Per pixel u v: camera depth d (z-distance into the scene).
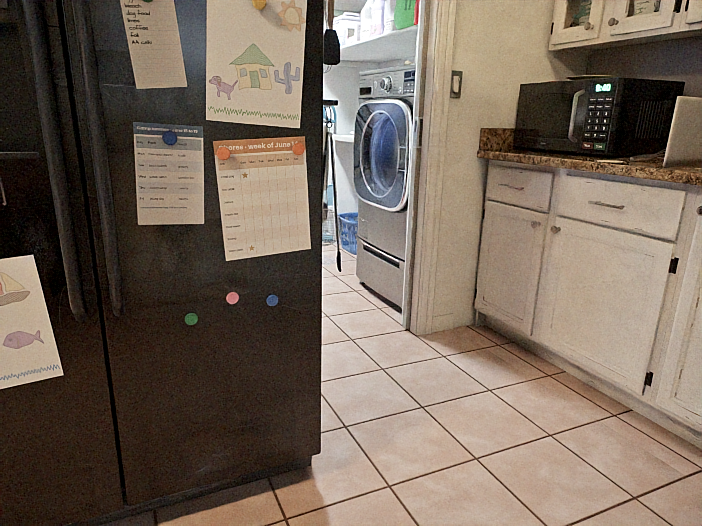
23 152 0.971
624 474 1.564
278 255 1.246
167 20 1.008
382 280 2.901
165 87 1.039
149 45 1.007
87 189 1.033
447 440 1.704
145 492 1.271
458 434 1.738
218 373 1.266
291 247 1.254
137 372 1.179
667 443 1.720
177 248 1.138
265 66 1.110
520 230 2.237
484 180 2.444
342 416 1.826
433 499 1.440
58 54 0.950
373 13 3.099
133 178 1.062
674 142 1.632
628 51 2.308
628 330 1.800
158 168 1.076
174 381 1.223
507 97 2.367
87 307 1.094
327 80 4.253
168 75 1.036
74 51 0.959
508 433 1.751
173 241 1.131
